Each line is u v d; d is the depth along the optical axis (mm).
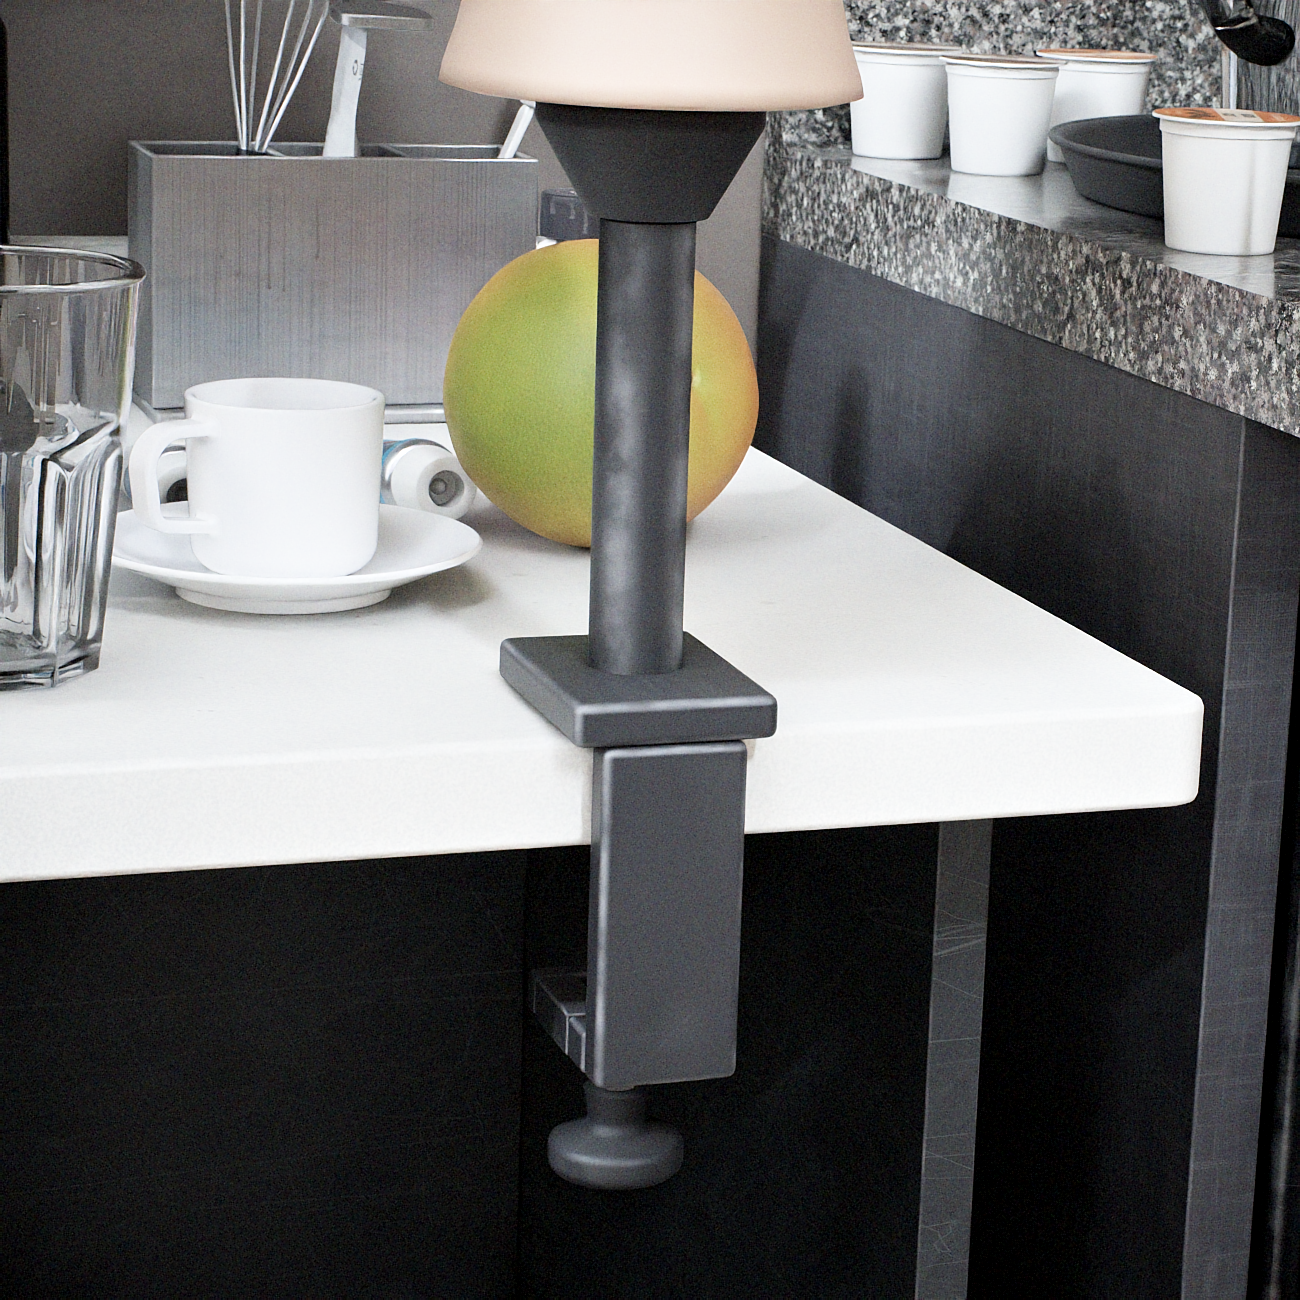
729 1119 1241
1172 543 1118
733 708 898
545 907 1461
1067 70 1422
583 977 966
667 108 845
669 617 917
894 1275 1092
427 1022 1485
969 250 1266
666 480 907
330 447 1016
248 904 1444
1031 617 1063
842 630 1034
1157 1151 1147
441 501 1140
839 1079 1132
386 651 982
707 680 914
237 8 1380
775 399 1471
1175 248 1157
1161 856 1135
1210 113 1158
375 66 1405
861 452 1378
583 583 1080
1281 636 1091
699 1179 1277
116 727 890
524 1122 1507
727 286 1481
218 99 1385
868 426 1369
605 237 895
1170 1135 1137
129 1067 1441
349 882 1458
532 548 1127
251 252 1311
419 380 1346
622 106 844
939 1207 1071
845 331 1389
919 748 938
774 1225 1199
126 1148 1449
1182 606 1113
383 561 1063
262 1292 1486
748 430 1115
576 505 1092
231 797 871
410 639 998
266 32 1386
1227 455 1079
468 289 1344
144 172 1305
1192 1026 1118
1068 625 1055
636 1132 956
